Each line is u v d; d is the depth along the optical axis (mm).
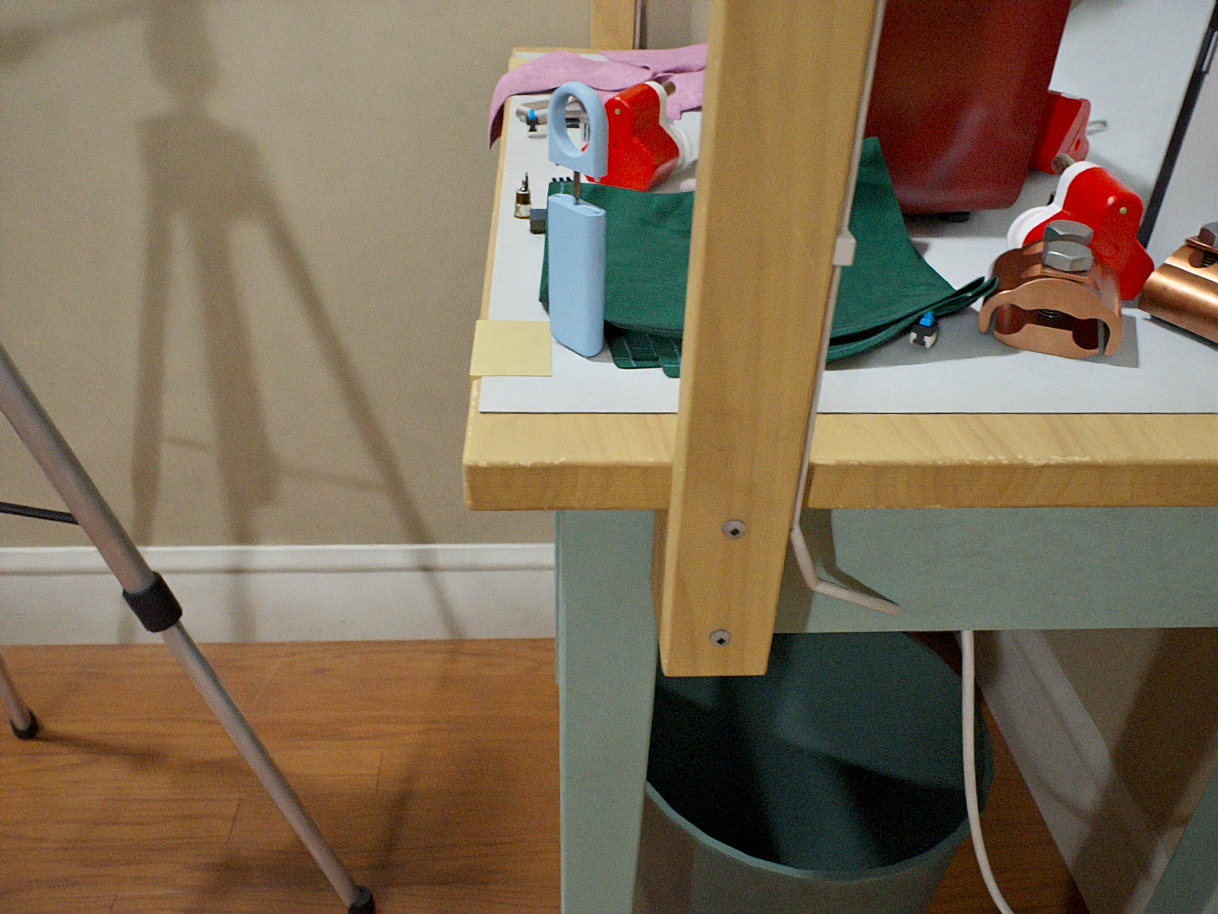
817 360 305
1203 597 448
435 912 974
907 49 466
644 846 752
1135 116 699
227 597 1234
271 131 952
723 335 291
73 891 980
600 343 390
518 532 1224
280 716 1174
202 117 941
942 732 816
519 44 922
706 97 265
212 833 1039
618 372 386
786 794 978
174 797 1075
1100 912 978
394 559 1222
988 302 409
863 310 428
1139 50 764
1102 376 396
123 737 1140
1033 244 435
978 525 418
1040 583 438
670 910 756
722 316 288
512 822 1062
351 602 1249
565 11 909
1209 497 358
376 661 1253
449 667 1249
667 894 748
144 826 1044
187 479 1157
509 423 354
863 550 422
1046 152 599
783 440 312
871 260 476
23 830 1035
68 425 1111
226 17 896
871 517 413
